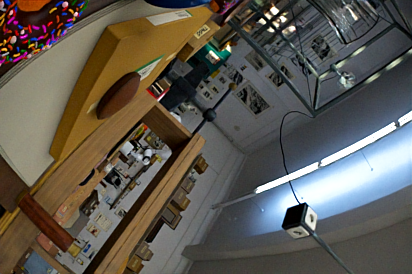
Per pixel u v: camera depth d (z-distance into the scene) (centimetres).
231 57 665.1
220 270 463.4
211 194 722.1
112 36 24.7
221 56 622.2
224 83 730.0
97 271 53.7
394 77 412.0
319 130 571.4
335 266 260.5
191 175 686.7
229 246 459.7
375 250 221.5
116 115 77.3
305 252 330.4
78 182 61.9
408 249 172.4
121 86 36.2
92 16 20.7
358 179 346.1
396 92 380.1
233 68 684.1
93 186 292.5
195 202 681.0
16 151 25.5
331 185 397.9
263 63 633.0
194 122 800.0
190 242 618.1
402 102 346.8
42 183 55.1
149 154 312.5
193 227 643.9
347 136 453.9
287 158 608.9
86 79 28.8
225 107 784.7
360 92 513.2
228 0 51.9
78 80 29.4
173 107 123.6
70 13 11.1
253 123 774.1
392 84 407.0
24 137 25.5
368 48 460.3
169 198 624.8
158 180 79.5
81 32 20.7
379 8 379.6
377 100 430.2
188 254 561.3
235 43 583.7
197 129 131.9
